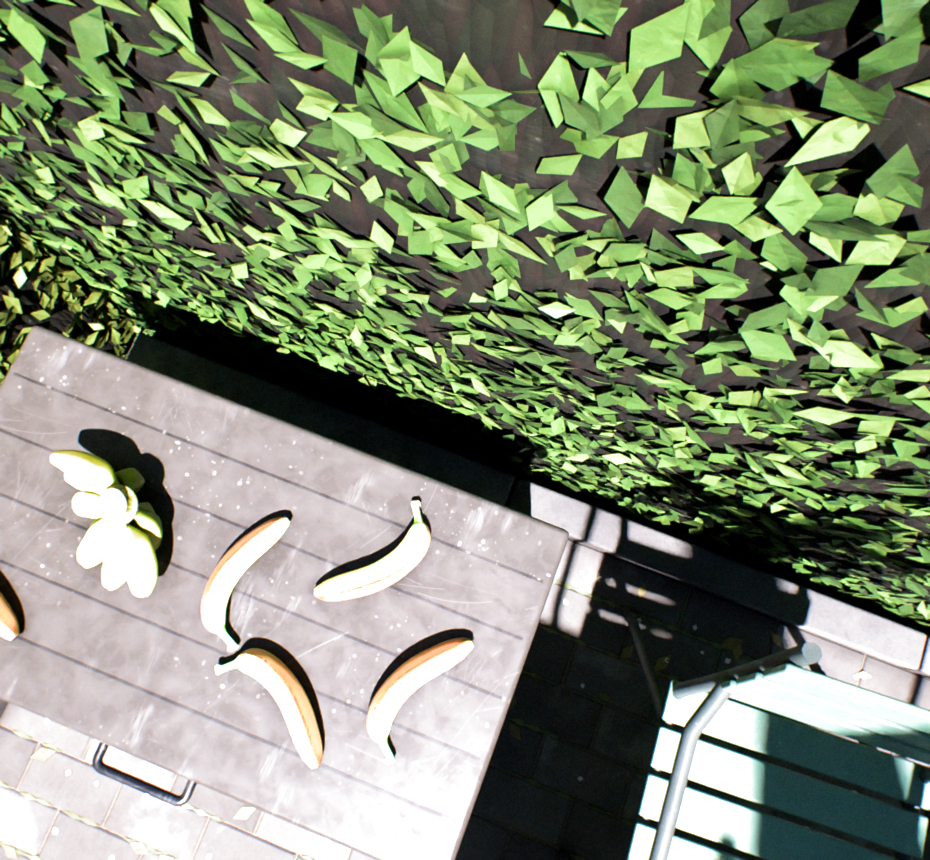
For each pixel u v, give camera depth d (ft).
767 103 1.189
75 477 3.513
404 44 1.450
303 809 3.359
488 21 1.351
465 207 1.960
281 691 3.345
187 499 3.644
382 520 3.627
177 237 3.366
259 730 3.427
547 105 1.461
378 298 3.009
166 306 4.966
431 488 3.660
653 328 2.291
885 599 4.994
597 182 1.706
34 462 3.678
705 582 5.180
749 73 1.221
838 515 3.618
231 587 3.468
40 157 2.996
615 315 2.324
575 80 1.412
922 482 2.643
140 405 3.740
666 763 3.767
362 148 1.861
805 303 1.765
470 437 4.947
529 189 1.829
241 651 3.498
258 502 3.642
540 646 5.278
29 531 3.609
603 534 5.246
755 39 1.167
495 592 3.559
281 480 3.665
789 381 2.348
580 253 2.063
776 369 2.300
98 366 3.781
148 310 5.140
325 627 3.521
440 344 3.387
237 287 3.803
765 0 1.089
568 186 1.767
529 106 1.516
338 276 2.929
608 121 1.425
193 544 3.599
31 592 3.549
